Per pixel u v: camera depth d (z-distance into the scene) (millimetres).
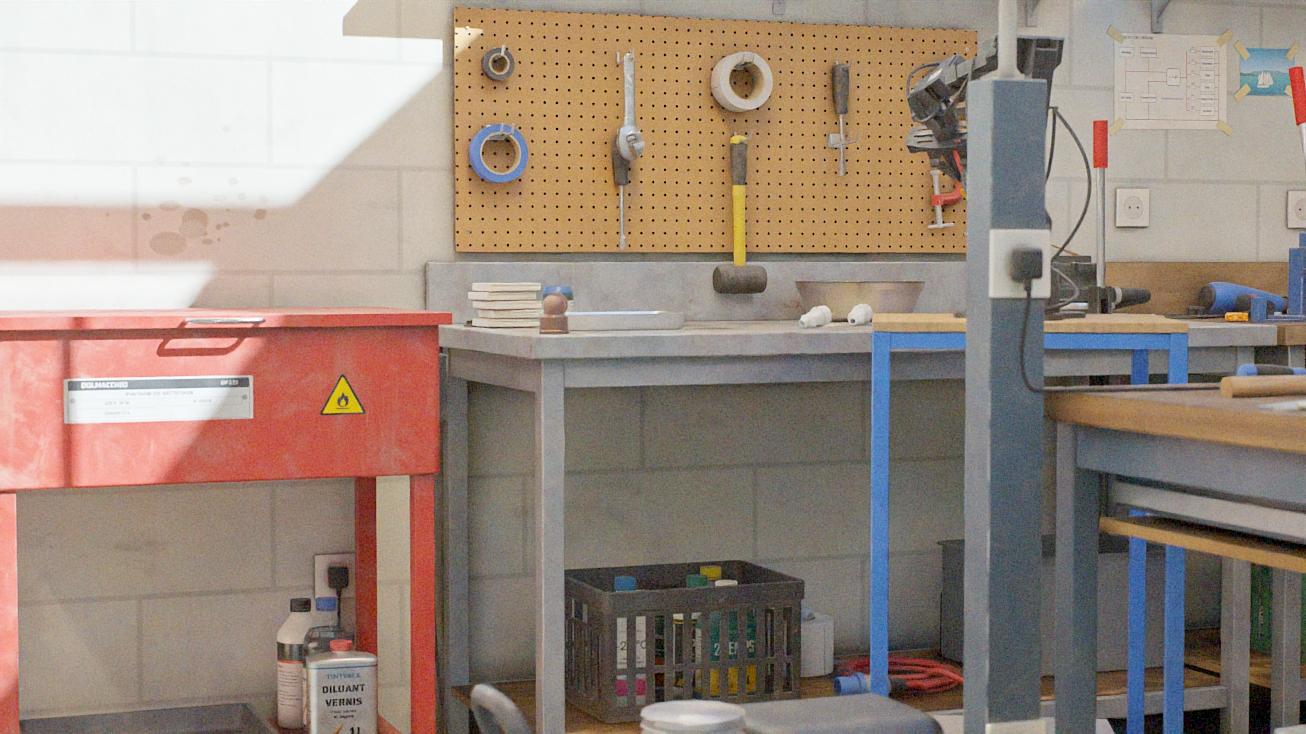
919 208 4410
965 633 2676
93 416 3343
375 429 3514
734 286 4204
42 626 3816
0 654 3318
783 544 4355
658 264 4204
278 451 3455
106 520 3849
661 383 3574
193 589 3913
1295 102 4252
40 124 3773
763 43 4261
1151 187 4645
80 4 3788
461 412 4035
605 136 4146
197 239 3885
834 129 4329
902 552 4459
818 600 4391
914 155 4400
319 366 3474
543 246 4109
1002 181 2603
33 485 3315
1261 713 4733
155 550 3884
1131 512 3561
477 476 4105
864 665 4184
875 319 3252
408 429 3534
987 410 2615
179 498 3895
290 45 3931
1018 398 2626
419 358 3536
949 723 3494
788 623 3901
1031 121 2614
